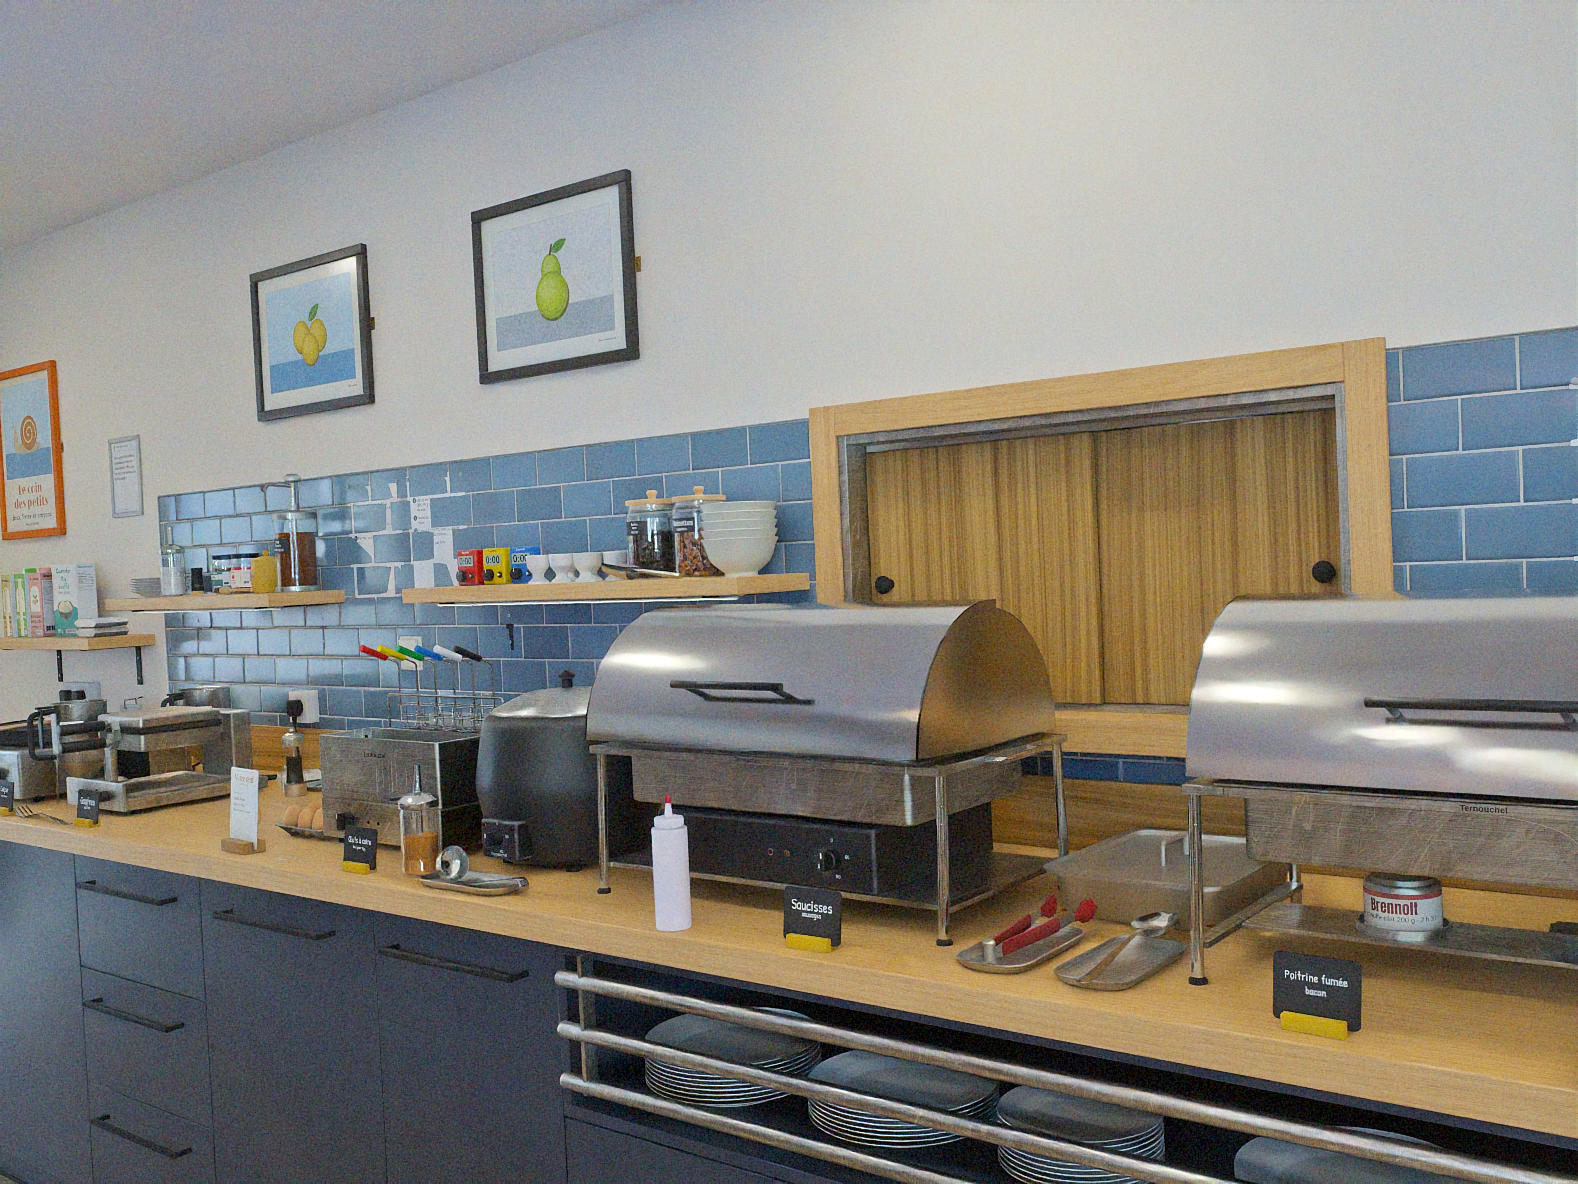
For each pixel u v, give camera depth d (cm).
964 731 193.0
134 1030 295.0
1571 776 138.1
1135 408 231.4
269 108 340.4
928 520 263.6
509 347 320.4
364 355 351.4
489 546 328.9
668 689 212.4
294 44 300.4
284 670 382.1
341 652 366.0
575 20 294.3
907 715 185.6
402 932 237.9
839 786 197.4
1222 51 219.8
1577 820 139.8
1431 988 159.7
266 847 275.8
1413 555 205.9
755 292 278.1
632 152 296.2
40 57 301.2
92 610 431.2
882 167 258.8
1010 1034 167.5
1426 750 146.3
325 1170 255.2
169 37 293.5
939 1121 170.4
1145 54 227.3
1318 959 147.7
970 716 194.3
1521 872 145.2
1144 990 163.6
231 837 276.3
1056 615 248.6
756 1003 249.0
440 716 284.6
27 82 315.7
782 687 194.9
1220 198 221.1
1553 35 192.2
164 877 284.4
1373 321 208.2
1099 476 244.9
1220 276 221.7
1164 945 178.8
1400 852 152.3
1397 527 207.1
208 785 335.5
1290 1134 144.4
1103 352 234.3
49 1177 333.2
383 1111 243.9
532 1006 218.9
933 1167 187.2
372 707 359.2
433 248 336.6
